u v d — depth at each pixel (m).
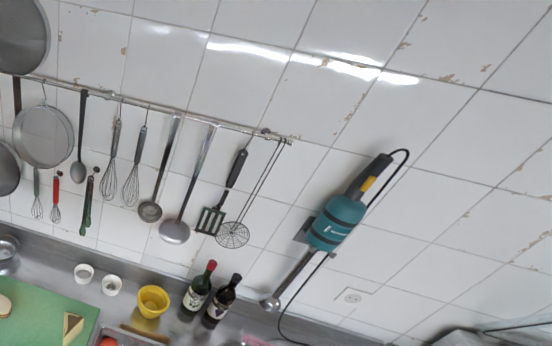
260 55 0.746
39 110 1.001
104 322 1.159
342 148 0.817
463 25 0.622
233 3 0.703
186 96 0.849
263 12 0.697
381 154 0.755
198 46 0.772
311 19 0.681
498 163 0.741
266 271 1.129
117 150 0.959
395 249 0.941
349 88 0.736
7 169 1.176
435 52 0.657
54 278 1.284
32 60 0.860
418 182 0.814
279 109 0.804
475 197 0.797
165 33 0.775
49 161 1.111
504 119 0.690
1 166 1.176
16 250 1.301
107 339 1.075
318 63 0.724
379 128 0.767
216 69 0.790
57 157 1.091
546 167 0.719
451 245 0.887
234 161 0.919
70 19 0.817
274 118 0.820
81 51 0.857
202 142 0.913
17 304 1.141
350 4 0.650
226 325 1.229
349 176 0.853
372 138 0.784
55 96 0.957
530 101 0.660
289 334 1.240
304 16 0.682
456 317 1.021
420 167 0.792
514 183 0.755
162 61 0.814
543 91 0.646
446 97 0.695
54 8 0.812
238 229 1.016
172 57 0.802
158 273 1.267
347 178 0.858
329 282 1.080
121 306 1.225
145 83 0.859
